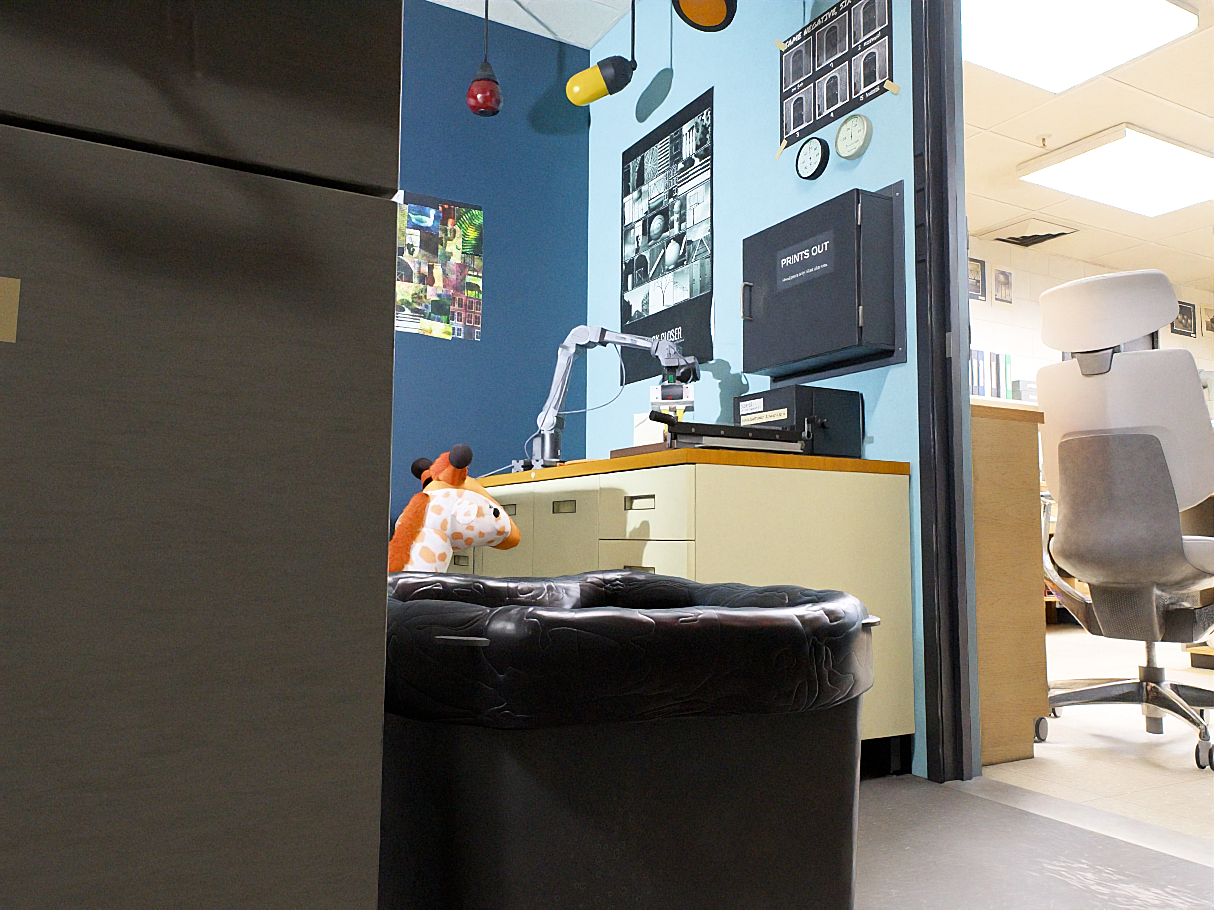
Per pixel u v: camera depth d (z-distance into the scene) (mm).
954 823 1803
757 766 552
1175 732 2702
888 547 2159
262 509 410
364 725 425
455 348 3472
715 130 3024
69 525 374
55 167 381
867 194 2273
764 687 524
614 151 3631
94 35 392
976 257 6184
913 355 2235
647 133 3412
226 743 396
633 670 480
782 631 529
